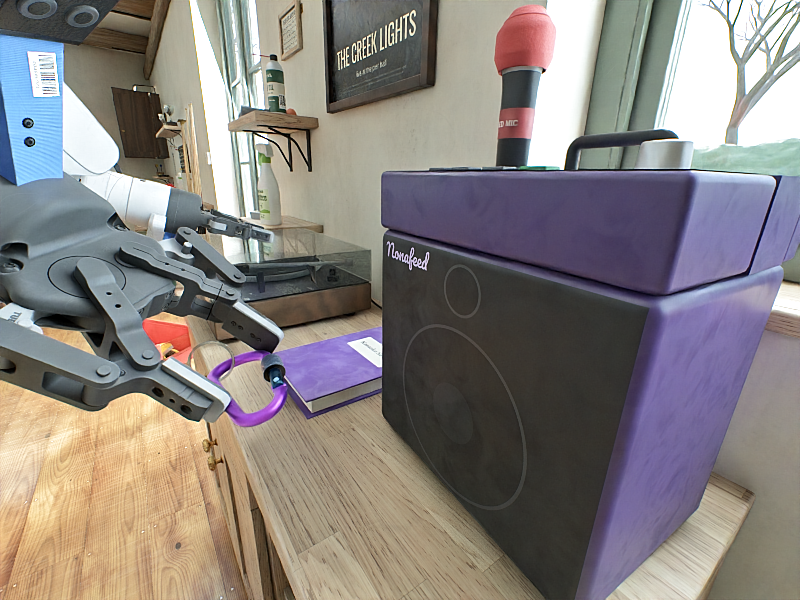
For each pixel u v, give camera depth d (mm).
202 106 2645
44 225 180
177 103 3618
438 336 354
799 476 392
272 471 419
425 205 340
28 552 1147
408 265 381
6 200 172
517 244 255
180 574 1094
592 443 228
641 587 308
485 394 308
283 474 415
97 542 1183
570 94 608
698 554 336
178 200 580
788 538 408
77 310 180
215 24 2495
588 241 211
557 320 237
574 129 640
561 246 226
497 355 288
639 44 569
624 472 224
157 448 1591
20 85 158
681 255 179
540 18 361
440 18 691
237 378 608
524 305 258
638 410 209
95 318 186
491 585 307
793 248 277
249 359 245
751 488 428
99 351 192
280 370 228
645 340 195
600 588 266
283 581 656
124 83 5363
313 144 1237
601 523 236
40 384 162
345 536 346
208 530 1231
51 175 190
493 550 336
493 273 279
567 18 556
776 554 419
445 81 707
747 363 302
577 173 212
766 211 223
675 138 326
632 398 207
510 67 387
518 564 304
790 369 384
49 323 181
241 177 2755
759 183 205
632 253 191
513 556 308
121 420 1764
